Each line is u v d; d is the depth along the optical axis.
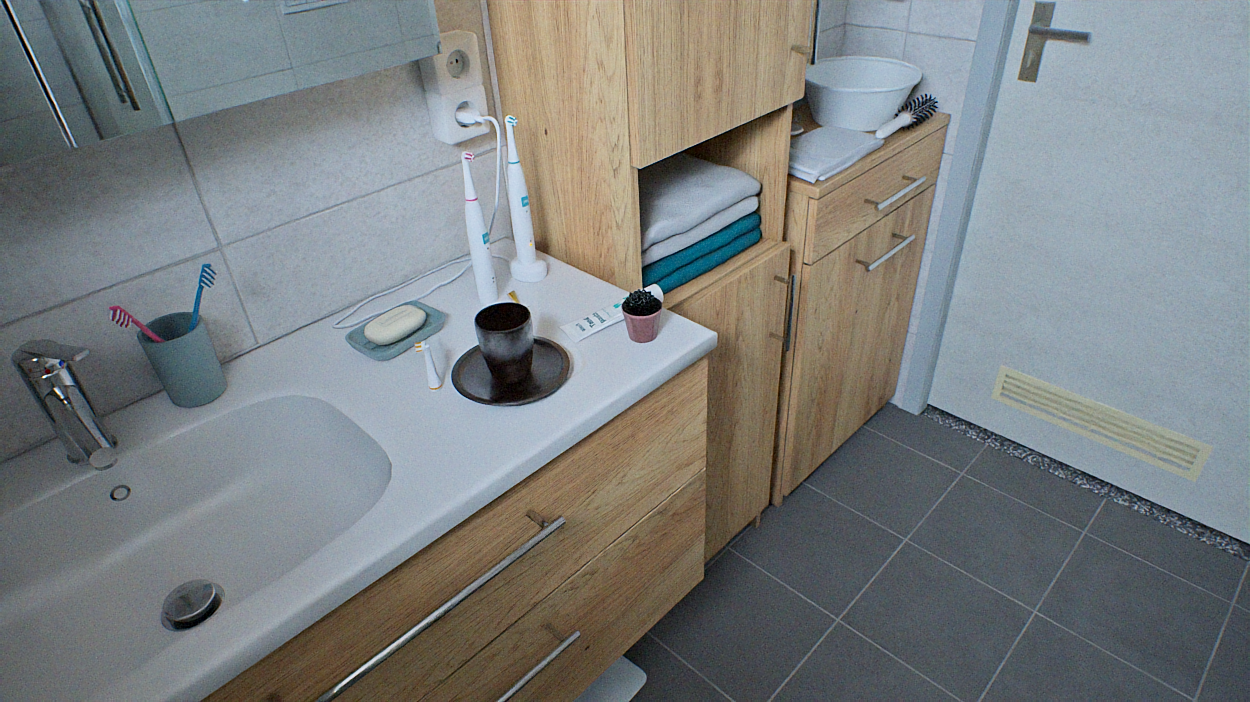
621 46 0.979
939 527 1.862
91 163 0.850
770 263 1.408
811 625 1.655
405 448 0.883
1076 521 1.860
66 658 0.807
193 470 0.952
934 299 1.997
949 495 1.946
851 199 1.546
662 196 1.299
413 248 1.196
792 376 1.697
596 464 0.986
